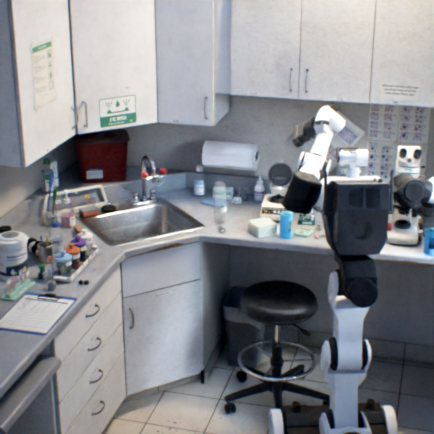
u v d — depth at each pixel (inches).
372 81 159.41
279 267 192.07
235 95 180.68
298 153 181.54
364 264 135.37
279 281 173.17
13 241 144.86
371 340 192.09
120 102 167.84
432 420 170.49
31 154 148.28
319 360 191.63
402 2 153.12
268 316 161.74
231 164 179.67
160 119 173.14
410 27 154.27
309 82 162.56
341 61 159.61
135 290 163.78
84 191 178.12
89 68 162.42
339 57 159.44
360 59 158.57
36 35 145.88
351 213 131.28
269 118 180.50
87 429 151.88
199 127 185.31
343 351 143.30
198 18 163.81
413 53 155.72
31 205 173.19
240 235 165.54
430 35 153.85
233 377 185.15
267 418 171.18
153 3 164.86
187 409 174.06
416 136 173.68
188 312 171.79
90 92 164.06
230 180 186.82
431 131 172.63
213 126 184.39
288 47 161.27
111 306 157.72
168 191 188.22
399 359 191.97
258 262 192.99
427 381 183.64
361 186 130.59
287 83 163.74
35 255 156.90
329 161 145.51
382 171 178.08
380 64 157.94
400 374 186.22
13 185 167.79
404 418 171.12
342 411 147.71
